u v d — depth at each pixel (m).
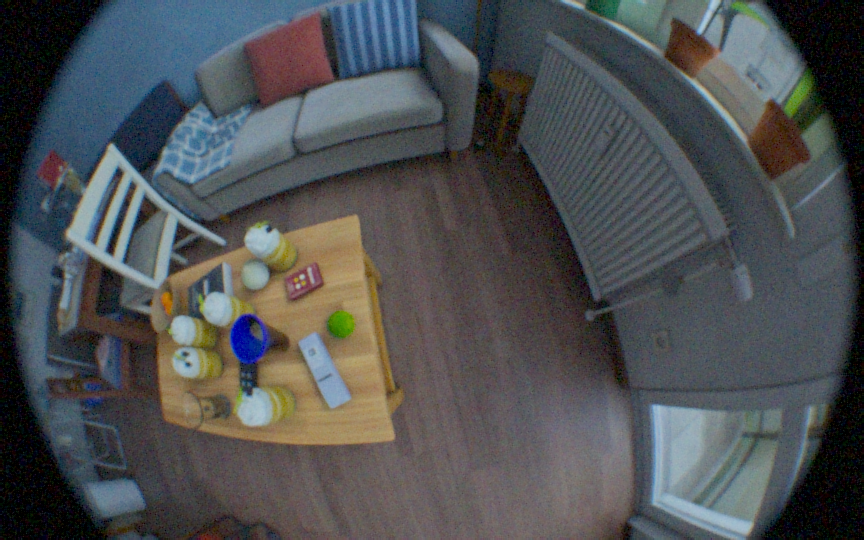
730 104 0.180
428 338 0.903
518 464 0.714
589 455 0.695
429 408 0.810
